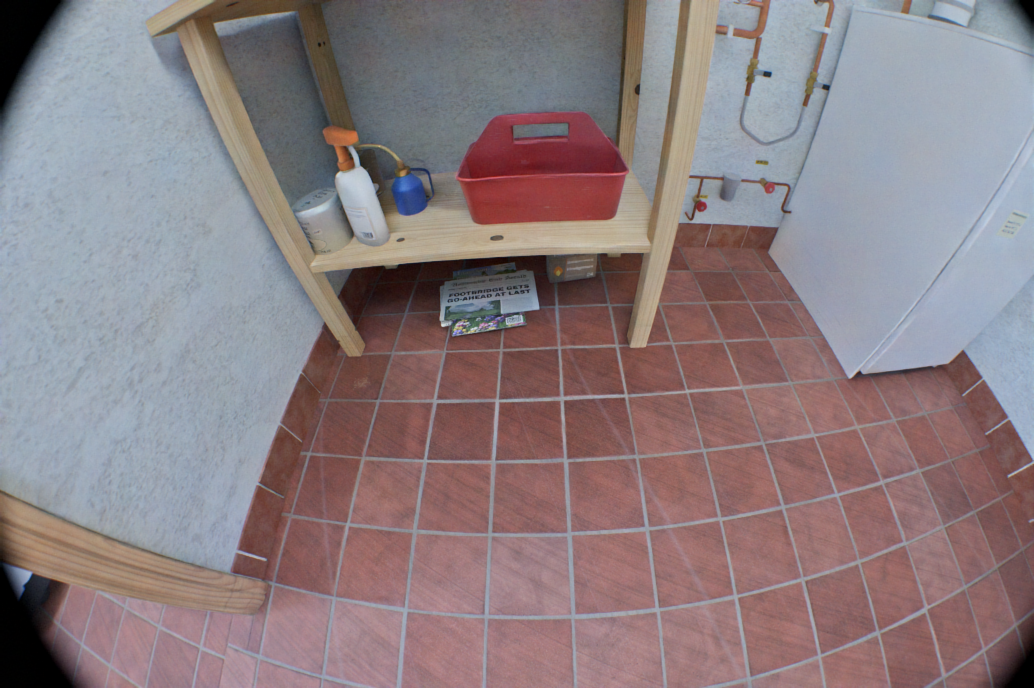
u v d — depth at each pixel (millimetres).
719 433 742
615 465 713
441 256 700
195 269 470
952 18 379
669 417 779
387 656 471
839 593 477
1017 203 332
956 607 380
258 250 634
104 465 281
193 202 451
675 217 622
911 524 527
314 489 682
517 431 778
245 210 584
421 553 603
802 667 405
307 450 746
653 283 748
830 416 738
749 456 698
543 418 797
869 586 470
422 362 917
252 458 589
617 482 688
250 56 511
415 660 469
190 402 453
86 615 379
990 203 361
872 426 703
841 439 694
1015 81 244
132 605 435
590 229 726
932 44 378
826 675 383
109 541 252
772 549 562
